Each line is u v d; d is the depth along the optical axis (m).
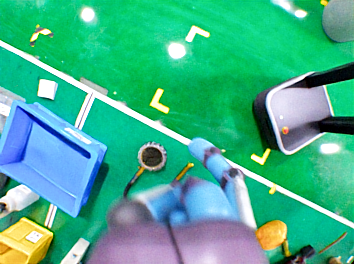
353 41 1.153
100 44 1.165
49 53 1.166
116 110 0.419
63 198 0.401
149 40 1.165
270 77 1.189
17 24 1.140
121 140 0.426
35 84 0.411
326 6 1.099
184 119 1.220
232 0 1.128
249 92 1.201
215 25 1.152
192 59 1.180
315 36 1.150
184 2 1.133
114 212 0.055
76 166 0.425
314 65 1.174
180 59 1.180
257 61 1.178
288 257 0.467
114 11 1.138
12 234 0.391
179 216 0.099
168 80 1.194
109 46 1.168
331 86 1.190
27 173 0.396
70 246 0.463
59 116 0.420
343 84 1.188
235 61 1.179
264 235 0.399
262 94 1.053
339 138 1.235
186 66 1.185
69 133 0.359
